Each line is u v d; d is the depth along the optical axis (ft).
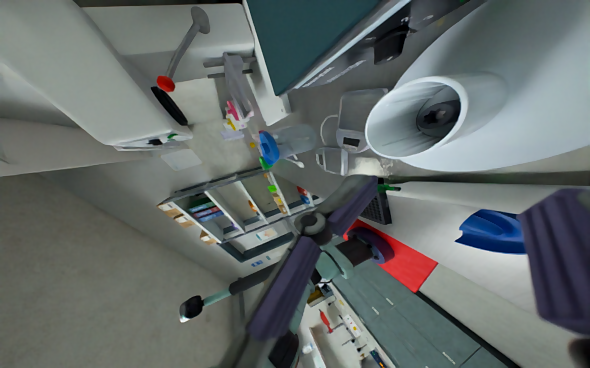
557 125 0.234
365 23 0.241
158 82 0.809
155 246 5.401
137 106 0.829
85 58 0.684
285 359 0.527
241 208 6.282
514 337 3.194
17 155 1.477
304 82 0.541
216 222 6.183
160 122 0.901
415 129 0.379
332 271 1.380
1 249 2.504
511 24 0.223
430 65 0.318
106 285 3.500
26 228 2.881
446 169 0.403
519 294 0.494
